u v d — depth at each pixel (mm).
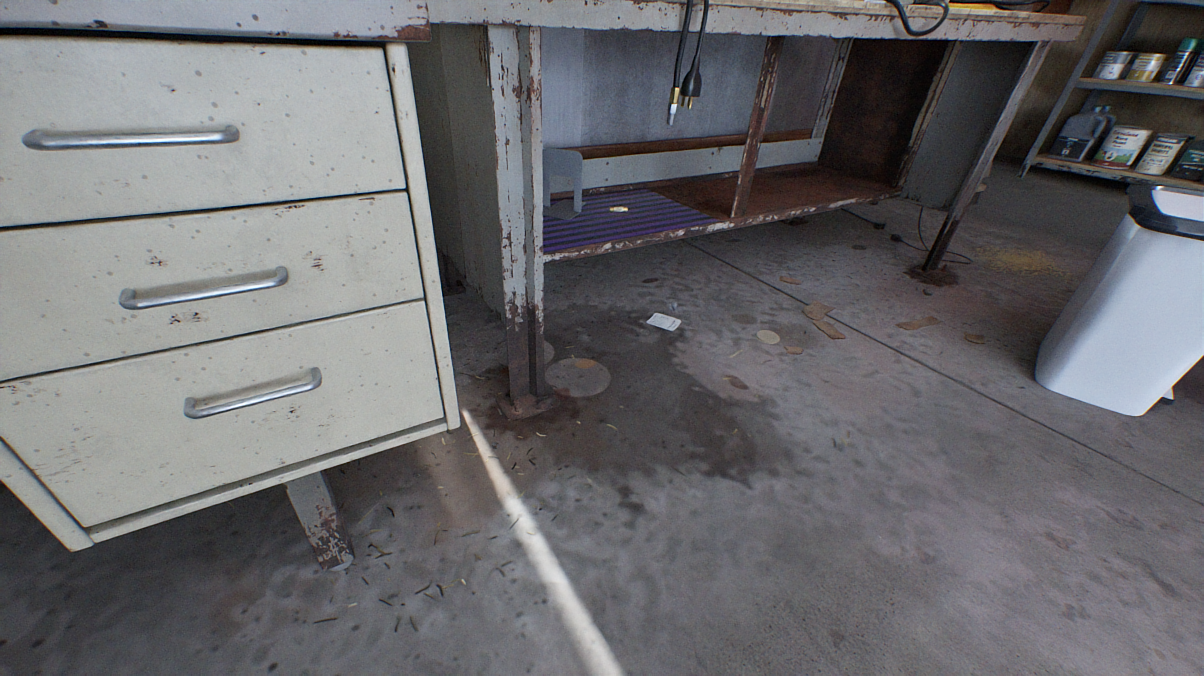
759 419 1043
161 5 320
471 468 903
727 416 1048
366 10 371
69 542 486
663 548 777
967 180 1553
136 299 388
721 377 1165
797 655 648
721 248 1857
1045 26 1275
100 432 449
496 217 826
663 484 886
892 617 695
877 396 1123
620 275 1623
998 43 1454
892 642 667
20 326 385
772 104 2218
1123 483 925
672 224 1346
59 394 419
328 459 587
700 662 637
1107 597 734
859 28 965
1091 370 1096
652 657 641
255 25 346
